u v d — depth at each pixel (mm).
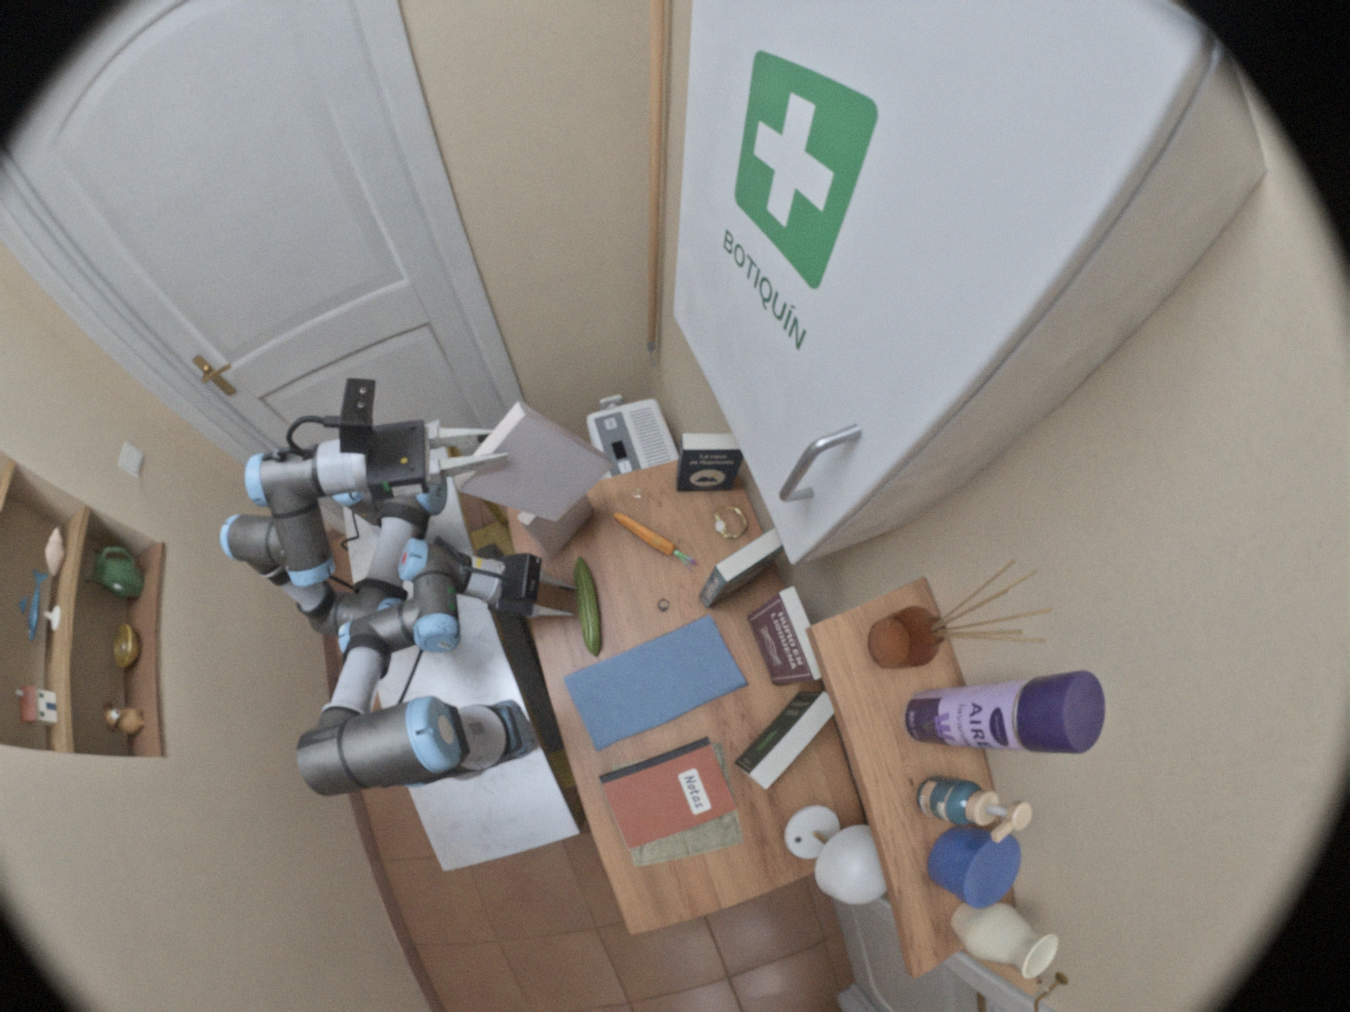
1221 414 93
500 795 667
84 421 470
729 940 1138
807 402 295
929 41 76
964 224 118
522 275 953
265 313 776
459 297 935
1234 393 80
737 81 198
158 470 758
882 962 791
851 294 206
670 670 766
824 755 711
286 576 470
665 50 495
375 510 694
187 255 514
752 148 225
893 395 204
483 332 1064
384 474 413
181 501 849
